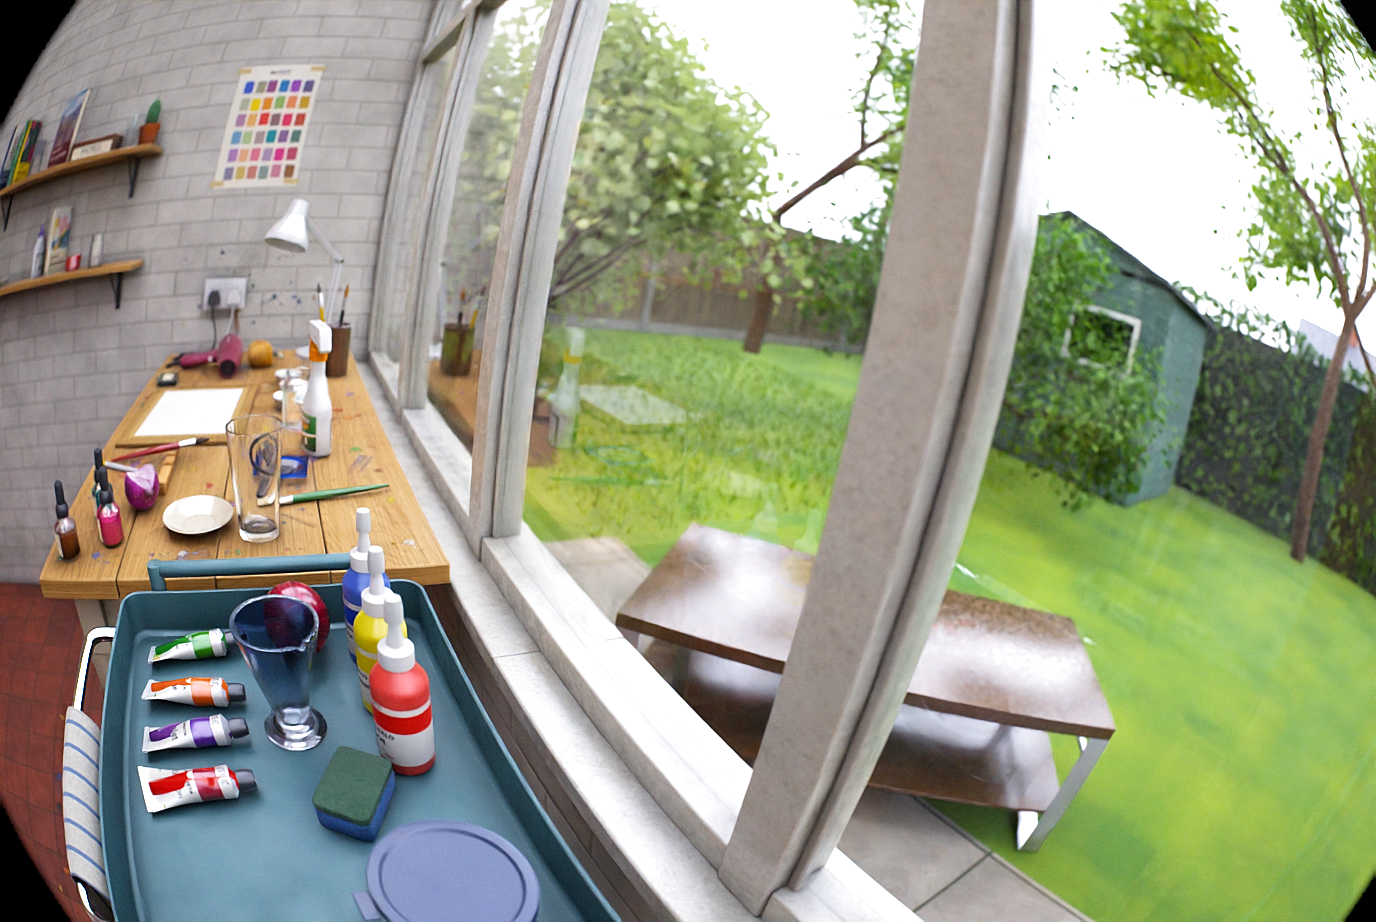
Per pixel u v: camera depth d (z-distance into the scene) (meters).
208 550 0.663
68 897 0.307
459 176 3.714
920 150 0.313
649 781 0.570
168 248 1.357
